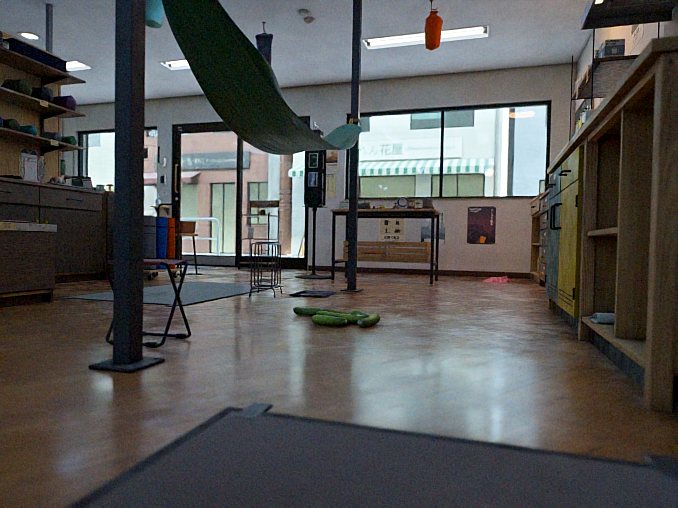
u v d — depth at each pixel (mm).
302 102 6508
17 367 1371
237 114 2220
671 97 1083
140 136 1406
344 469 780
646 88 1259
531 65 5608
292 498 689
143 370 1365
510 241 5750
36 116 4223
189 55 1890
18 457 810
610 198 1895
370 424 988
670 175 1087
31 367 1374
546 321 2416
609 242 1899
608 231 1583
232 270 6206
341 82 6324
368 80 6227
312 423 977
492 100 5779
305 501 681
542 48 5123
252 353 1599
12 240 2521
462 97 5882
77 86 6700
